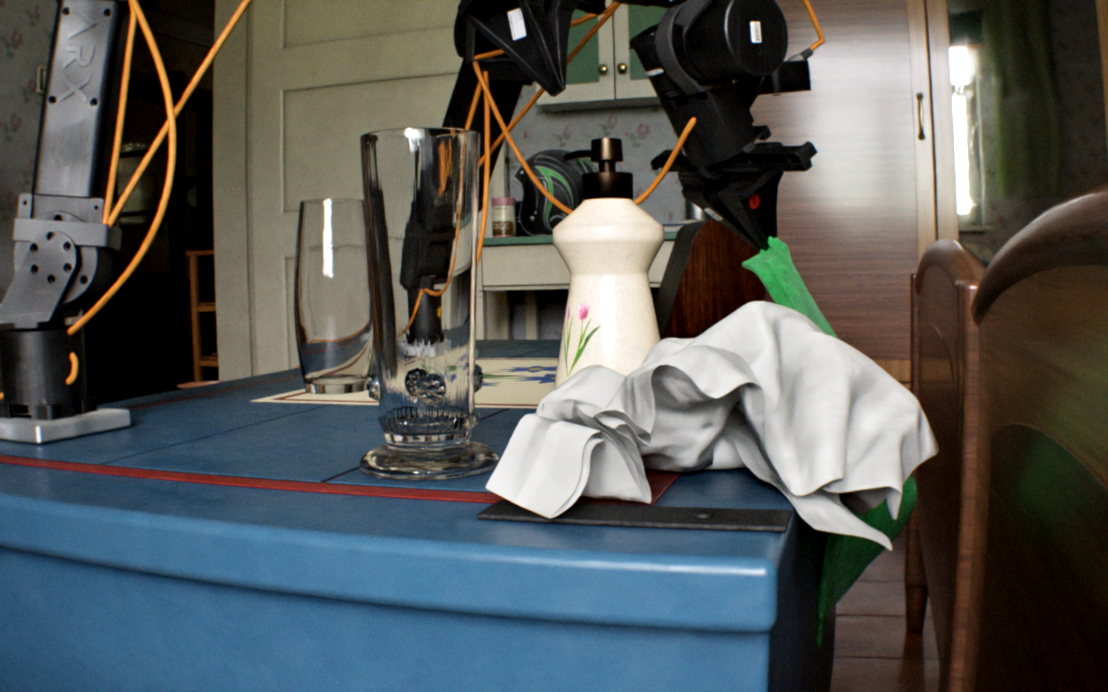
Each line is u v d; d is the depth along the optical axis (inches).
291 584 15.55
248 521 16.08
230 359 151.61
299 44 144.39
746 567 13.49
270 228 146.58
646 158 136.31
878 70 105.13
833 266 108.06
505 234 125.19
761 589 13.42
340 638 16.17
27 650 18.55
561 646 15.05
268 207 146.46
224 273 150.95
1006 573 22.52
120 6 24.01
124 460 21.03
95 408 25.65
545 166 118.08
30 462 20.76
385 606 15.88
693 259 90.69
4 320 23.24
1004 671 21.58
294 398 32.04
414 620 15.74
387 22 140.73
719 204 31.69
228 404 30.81
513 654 15.29
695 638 14.44
